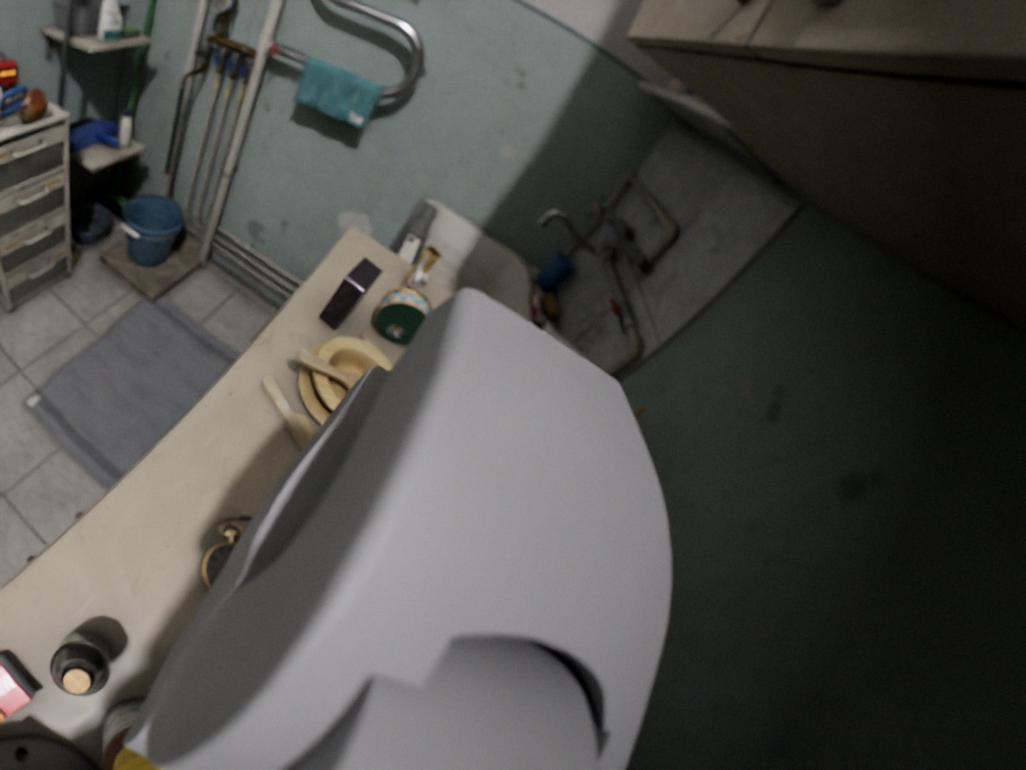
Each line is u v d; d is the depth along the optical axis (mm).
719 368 227
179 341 1460
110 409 1214
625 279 530
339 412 107
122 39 1202
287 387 422
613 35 534
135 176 1909
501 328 69
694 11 134
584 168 719
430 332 79
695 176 386
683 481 206
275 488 102
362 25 955
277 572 57
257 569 75
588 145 689
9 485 973
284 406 396
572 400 56
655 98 468
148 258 1612
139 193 1950
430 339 75
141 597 248
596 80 611
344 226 1307
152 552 277
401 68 946
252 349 453
